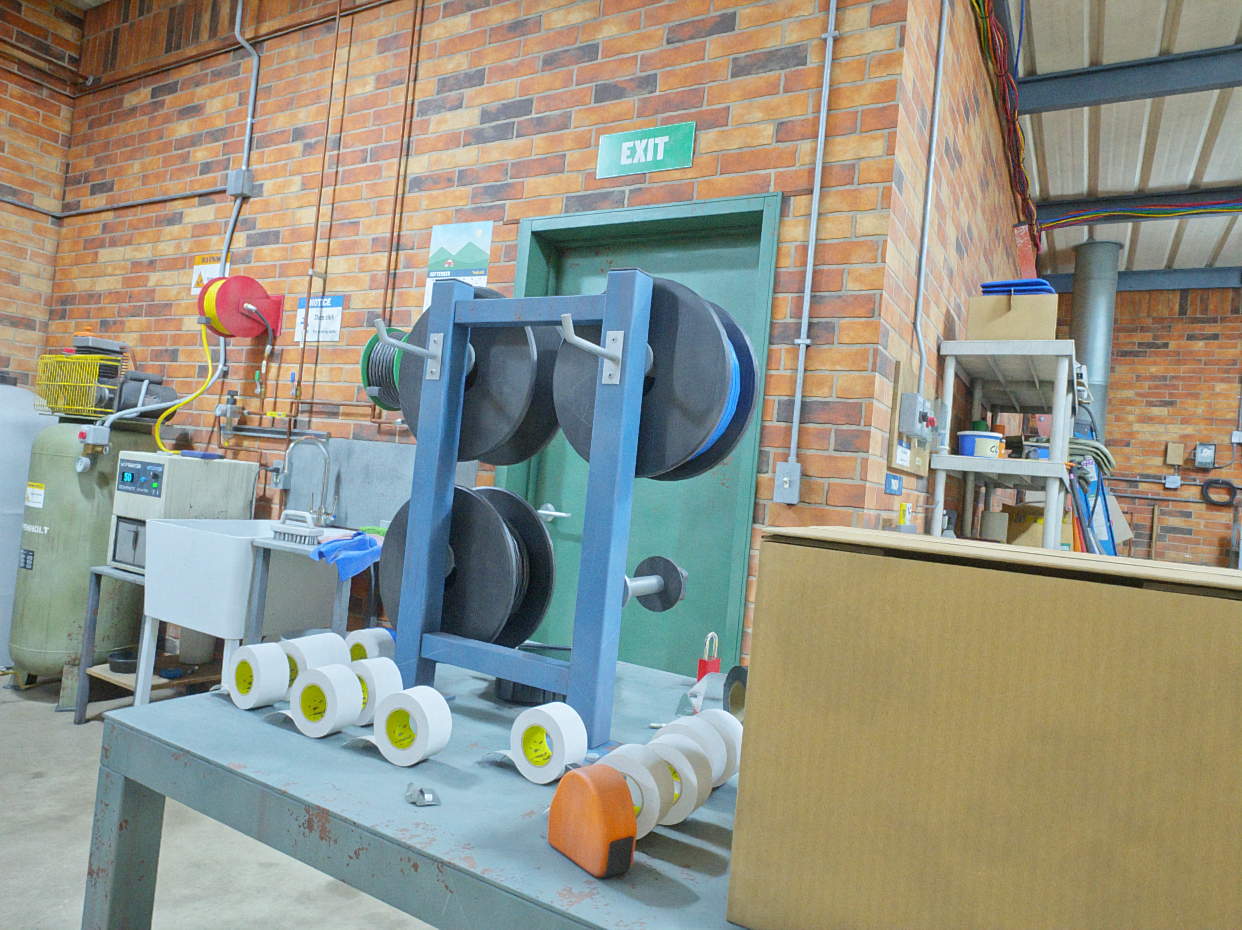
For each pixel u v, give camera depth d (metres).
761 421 2.354
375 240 3.238
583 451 0.970
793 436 2.285
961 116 3.129
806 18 2.381
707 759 0.733
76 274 4.408
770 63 2.428
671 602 1.016
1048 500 2.804
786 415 2.323
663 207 2.565
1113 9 3.699
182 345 3.857
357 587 3.147
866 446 2.203
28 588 3.303
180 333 3.872
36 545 3.304
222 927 1.921
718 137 2.498
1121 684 0.464
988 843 0.491
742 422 0.964
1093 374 6.688
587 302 0.927
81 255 4.395
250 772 0.744
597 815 0.609
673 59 2.600
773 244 2.369
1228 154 4.994
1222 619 0.444
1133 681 0.462
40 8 4.393
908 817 0.513
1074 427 4.873
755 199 2.408
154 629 2.865
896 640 0.524
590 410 0.970
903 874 0.512
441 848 0.632
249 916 1.977
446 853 0.625
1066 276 7.756
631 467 0.910
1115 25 3.816
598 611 0.884
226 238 3.699
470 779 0.777
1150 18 3.738
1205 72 3.985
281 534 2.610
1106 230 6.478
